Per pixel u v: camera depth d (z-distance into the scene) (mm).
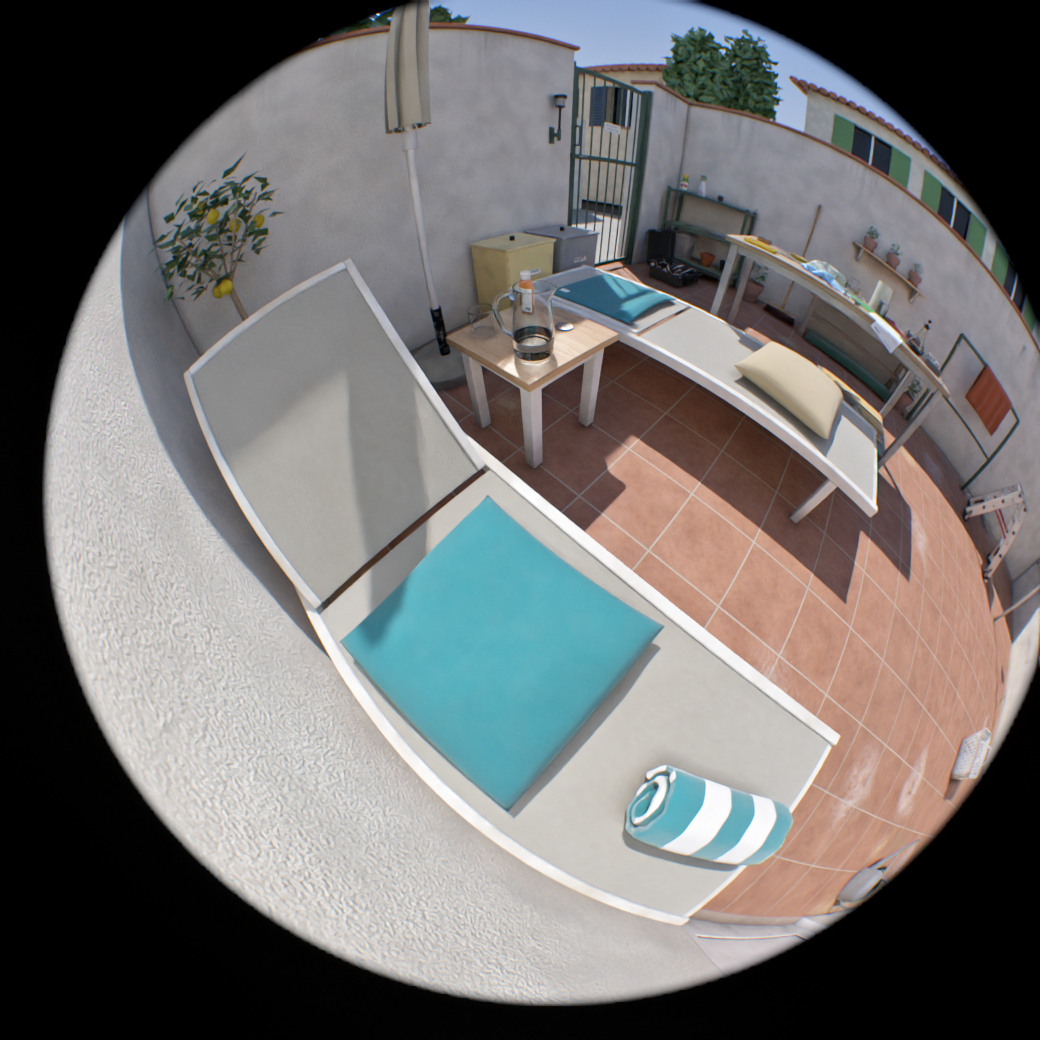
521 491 730
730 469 1191
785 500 1117
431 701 393
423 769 403
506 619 467
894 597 842
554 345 888
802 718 432
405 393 663
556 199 1489
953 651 574
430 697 395
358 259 1008
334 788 254
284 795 159
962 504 1144
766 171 1328
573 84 741
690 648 548
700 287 2347
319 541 563
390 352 640
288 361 513
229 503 562
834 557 972
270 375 491
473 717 382
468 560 517
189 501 363
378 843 205
